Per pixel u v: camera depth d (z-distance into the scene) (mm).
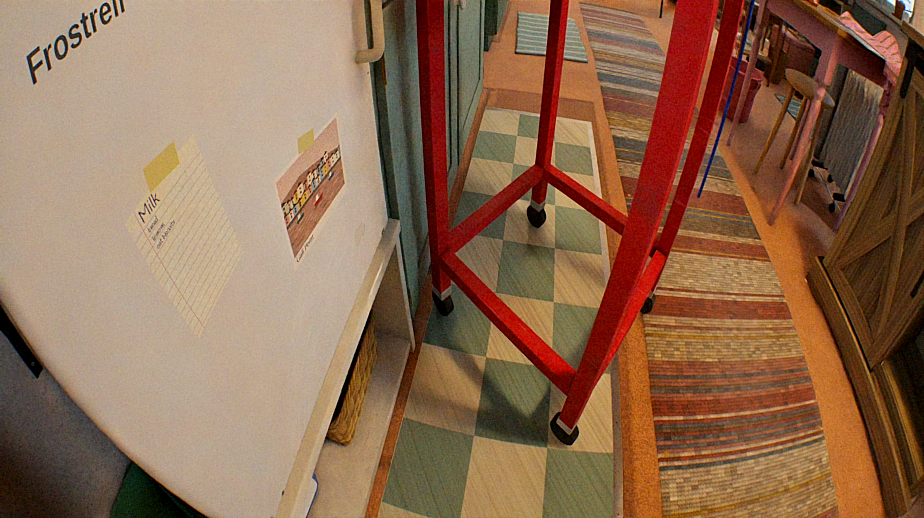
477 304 786
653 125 355
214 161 228
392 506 622
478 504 639
